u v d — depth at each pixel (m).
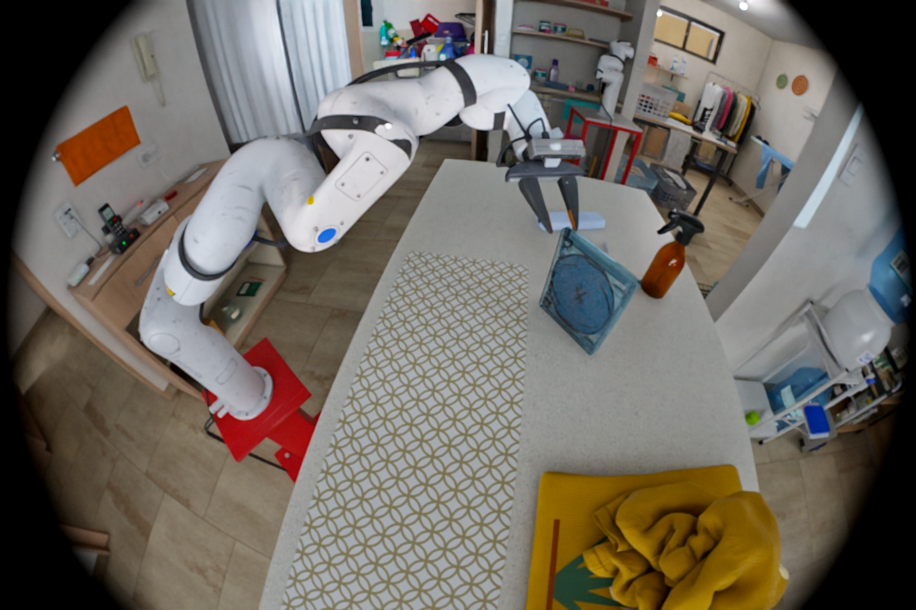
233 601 0.594
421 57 2.718
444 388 0.426
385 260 1.747
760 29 1.543
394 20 2.488
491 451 0.368
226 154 1.228
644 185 2.243
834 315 0.539
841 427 0.804
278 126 1.238
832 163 0.336
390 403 0.409
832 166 0.341
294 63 1.007
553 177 0.454
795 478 0.805
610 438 0.374
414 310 0.519
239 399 0.471
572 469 0.349
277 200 0.294
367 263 1.730
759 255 0.659
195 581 0.599
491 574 0.267
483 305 0.529
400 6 2.343
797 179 0.468
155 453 0.901
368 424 0.387
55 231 0.436
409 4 2.321
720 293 0.858
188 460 0.920
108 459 0.805
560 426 0.389
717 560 0.135
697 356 0.458
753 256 0.687
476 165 0.922
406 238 0.653
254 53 0.921
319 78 1.227
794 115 1.729
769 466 0.884
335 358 1.312
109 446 0.849
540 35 1.622
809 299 0.659
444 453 0.365
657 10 1.078
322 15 1.020
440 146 3.011
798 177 0.463
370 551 0.280
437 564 0.274
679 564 0.166
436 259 0.606
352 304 1.523
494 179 0.854
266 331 1.396
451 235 0.661
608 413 0.399
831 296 0.607
